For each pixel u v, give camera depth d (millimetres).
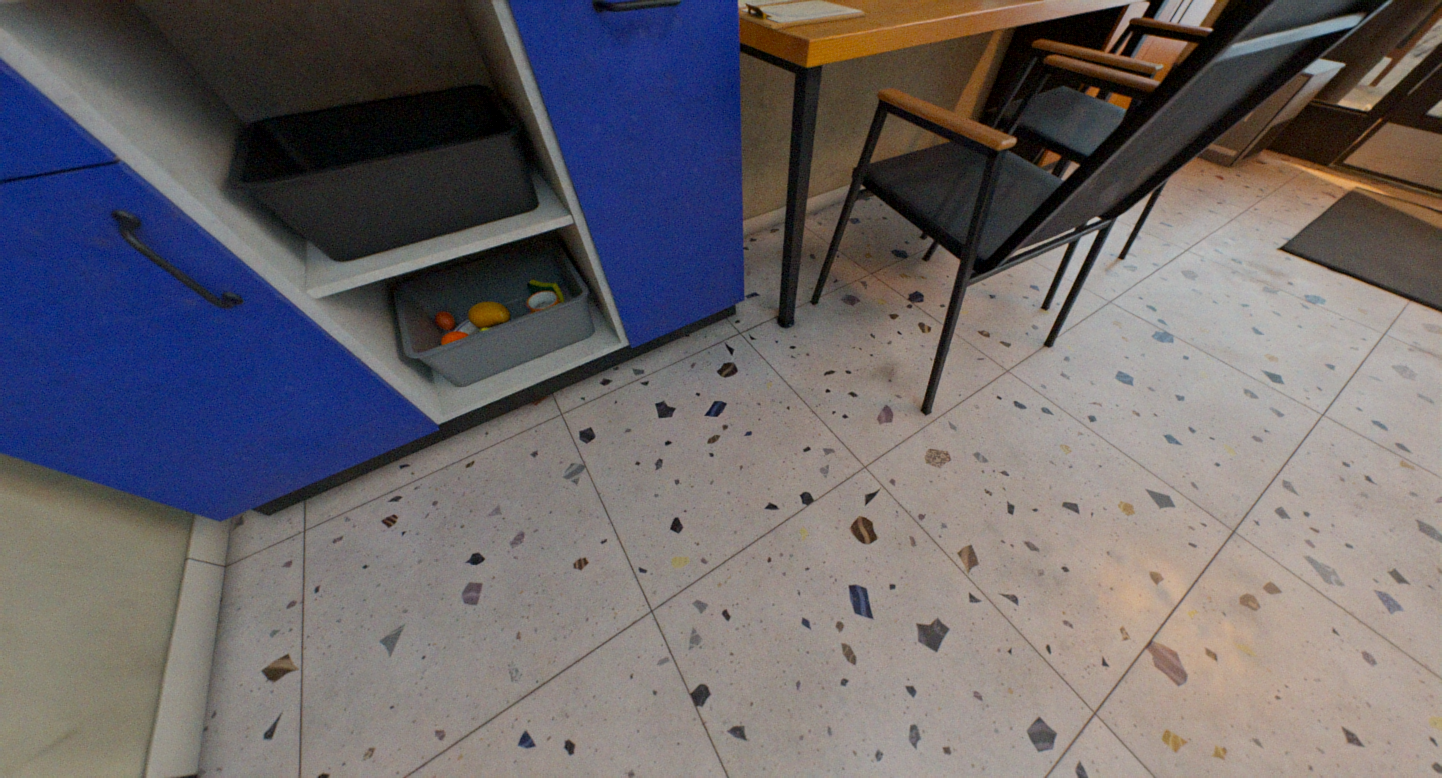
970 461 1021
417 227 738
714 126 834
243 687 732
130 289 543
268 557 873
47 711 558
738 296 1226
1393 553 883
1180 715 710
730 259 1106
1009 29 1718
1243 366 1224
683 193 896
